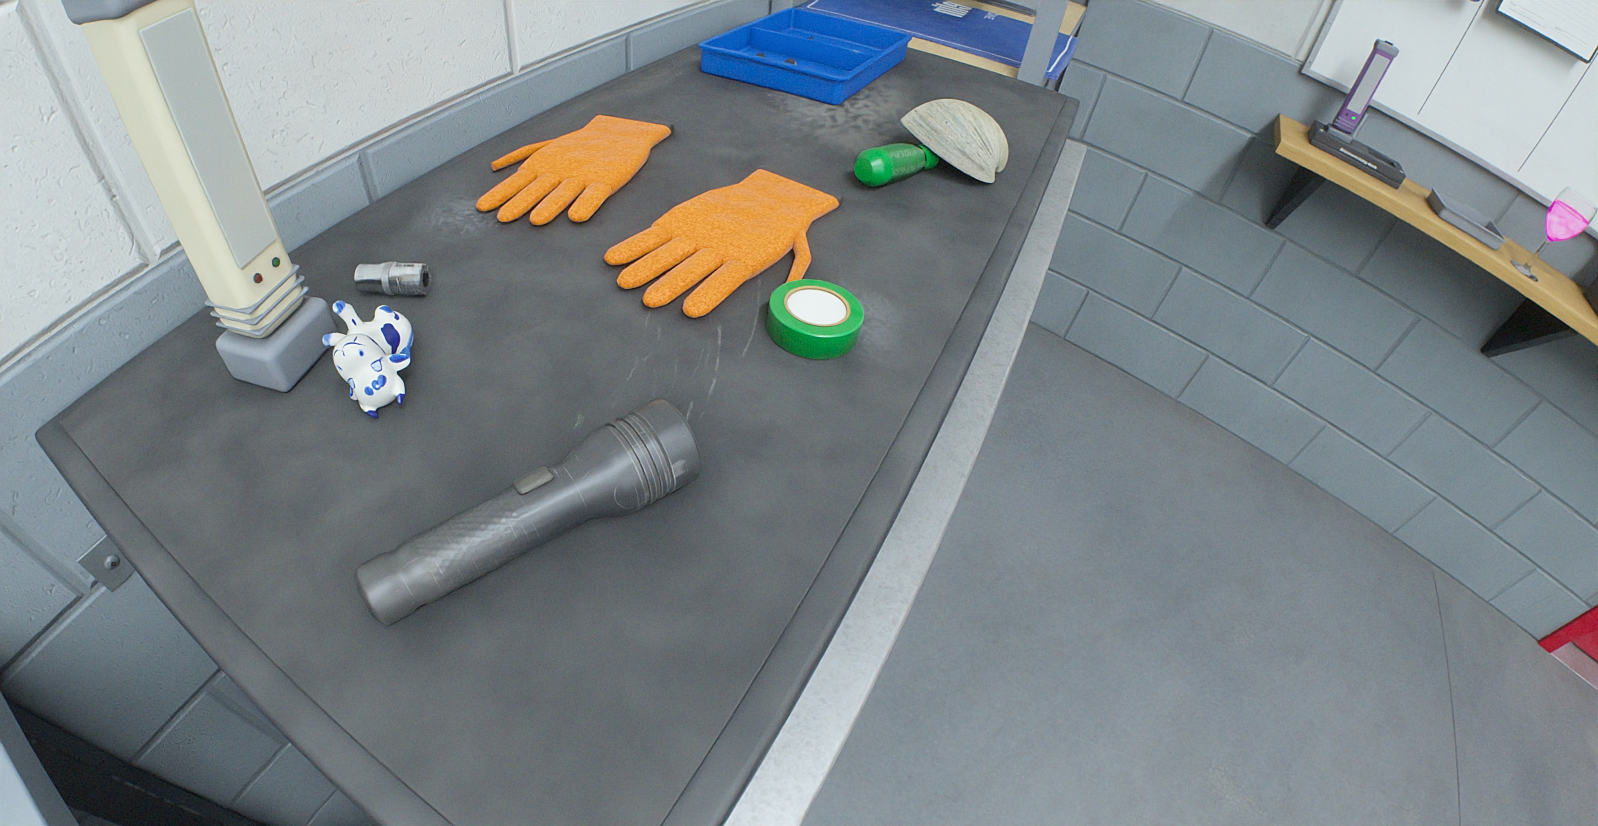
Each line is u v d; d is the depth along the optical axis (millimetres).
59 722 482
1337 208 1200
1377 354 1295
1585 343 878
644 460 299
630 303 434
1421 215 907
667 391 382
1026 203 556
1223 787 1095
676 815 243
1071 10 1267
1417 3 832
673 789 246
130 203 382
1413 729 1118
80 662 485
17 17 266
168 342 417
